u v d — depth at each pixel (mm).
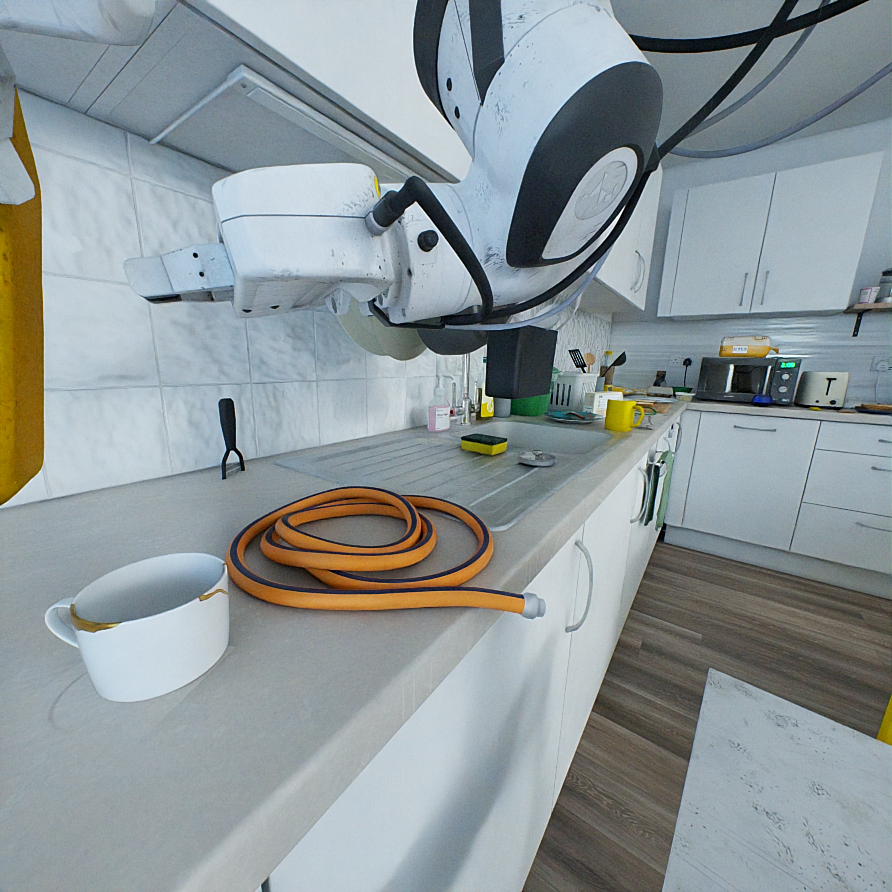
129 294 572
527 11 193
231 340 700
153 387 614
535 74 191
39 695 232
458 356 1303
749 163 2339
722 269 2250
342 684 245
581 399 1605
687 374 2695
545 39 189
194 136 554
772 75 248
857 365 2212
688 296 2365
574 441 1212
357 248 171
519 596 331
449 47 224
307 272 161
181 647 232
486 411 1298
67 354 528
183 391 649
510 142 206
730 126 2105
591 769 1080
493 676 436
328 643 280
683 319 2601
